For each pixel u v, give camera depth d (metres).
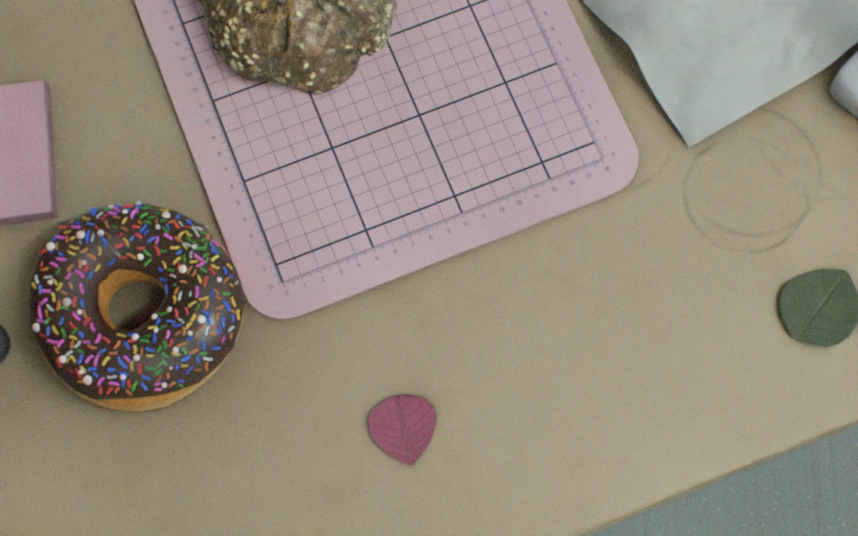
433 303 0.653
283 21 0.661
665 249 0.659
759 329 0.646
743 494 1.353
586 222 0.665
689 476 0.625
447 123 0.678
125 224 0.617
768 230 0.661
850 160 0.672
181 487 0.627
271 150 0.676
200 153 0.676
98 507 0.625
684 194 0.668
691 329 0.647
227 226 0.663
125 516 0.624
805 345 0.643
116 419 0.638
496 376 0.641
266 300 0.651
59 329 0.605
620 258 0.658
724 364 0.641
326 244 0.659
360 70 0.689
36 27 0.704
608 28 0.698
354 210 0.665
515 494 0.623
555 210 0.663
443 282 0.656
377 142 0.676
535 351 0.644
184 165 0.678
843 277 0.650
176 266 0.614
